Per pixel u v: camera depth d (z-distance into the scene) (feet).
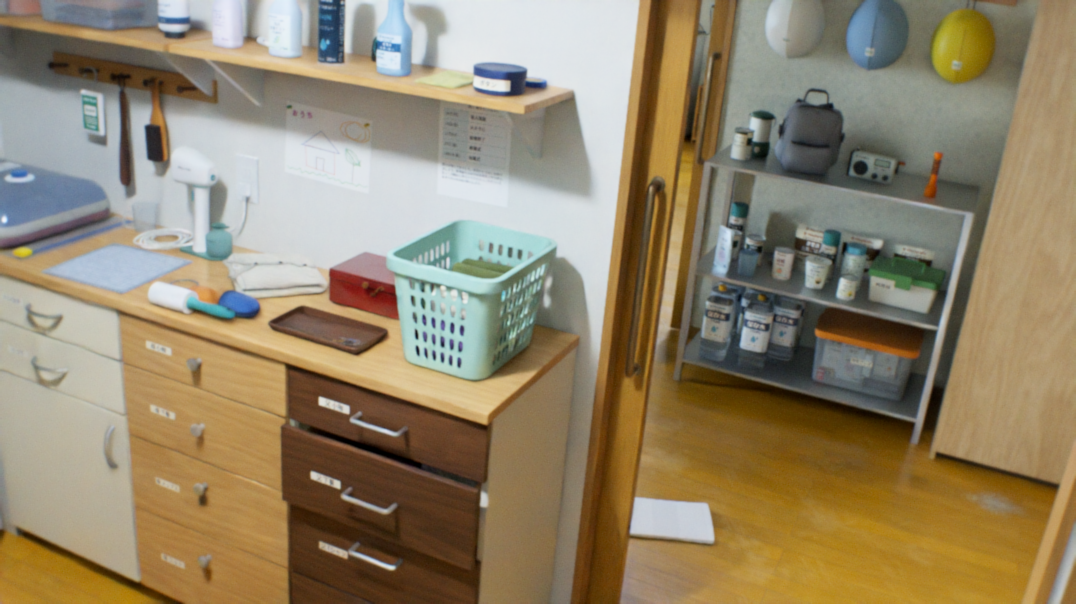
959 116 12.447
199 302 7.385
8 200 8.349
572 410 7.935
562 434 7.865
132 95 8.896
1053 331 11.042
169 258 8.419
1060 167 10.526
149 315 7.478
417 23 7.494
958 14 11.869
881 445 12.335
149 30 8.103
